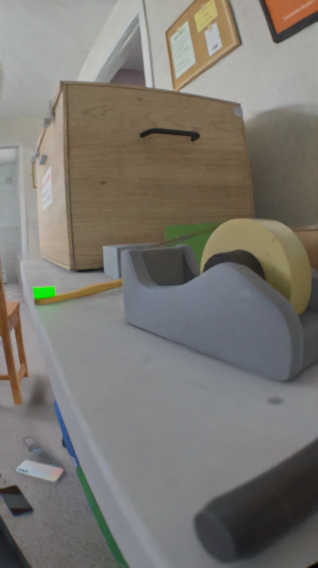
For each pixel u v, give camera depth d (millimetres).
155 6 1214
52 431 1185
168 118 662
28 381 1702
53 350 188
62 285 459
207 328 161
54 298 336
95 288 367
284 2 558
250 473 68
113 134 619
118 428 101
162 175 659
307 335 123
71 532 610
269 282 147
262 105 755
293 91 642
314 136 615
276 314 122
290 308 122
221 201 713
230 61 837
